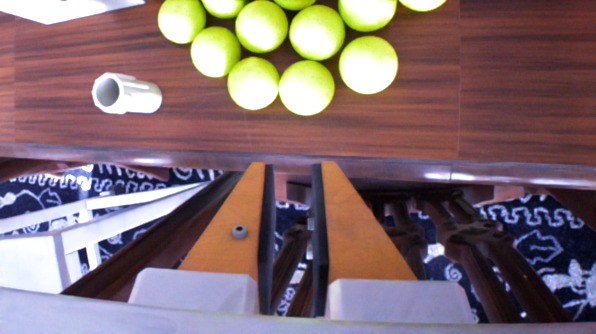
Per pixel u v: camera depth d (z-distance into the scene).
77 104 0.385
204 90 0.328
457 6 0.245
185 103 0.336
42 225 1.435
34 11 0.354
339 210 0.080
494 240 0.332
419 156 0.261
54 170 0.842
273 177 0.097
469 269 0.312
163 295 0.065
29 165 0.697
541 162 0.226
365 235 0.073
